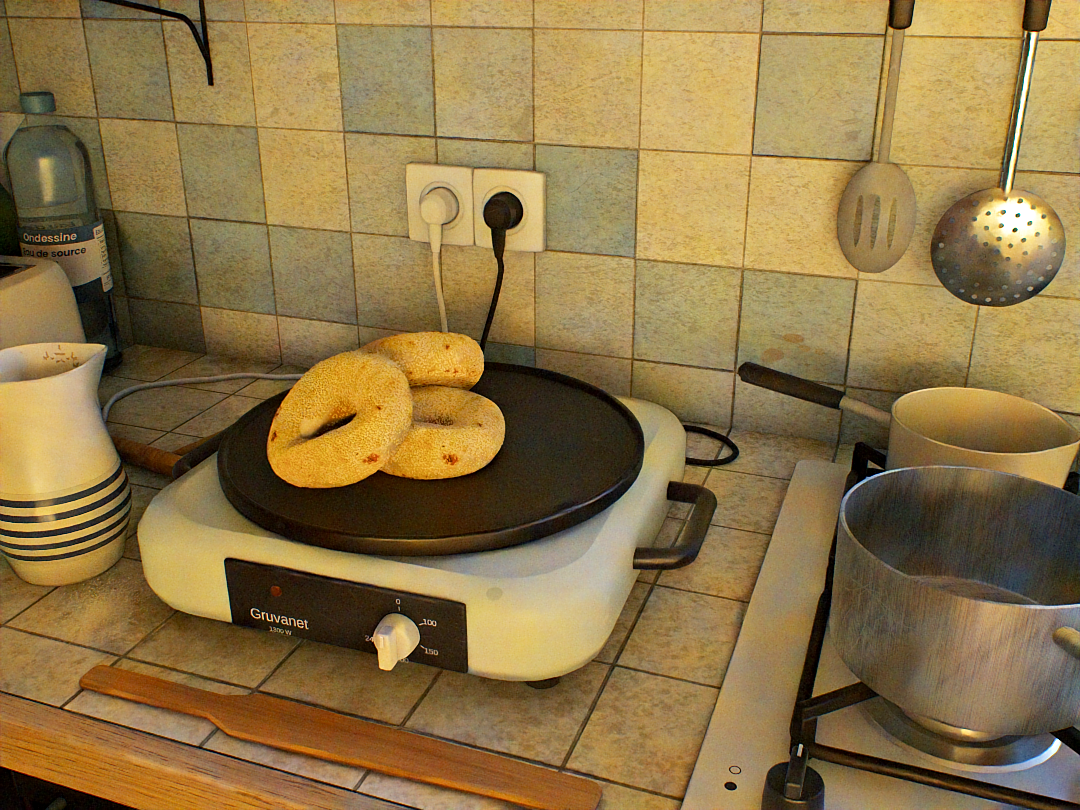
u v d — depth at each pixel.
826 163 0.964
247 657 0.736
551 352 1.133
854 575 0.623
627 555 0.725
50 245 1.150
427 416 0.811
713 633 0.761
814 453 1.037
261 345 1.265
